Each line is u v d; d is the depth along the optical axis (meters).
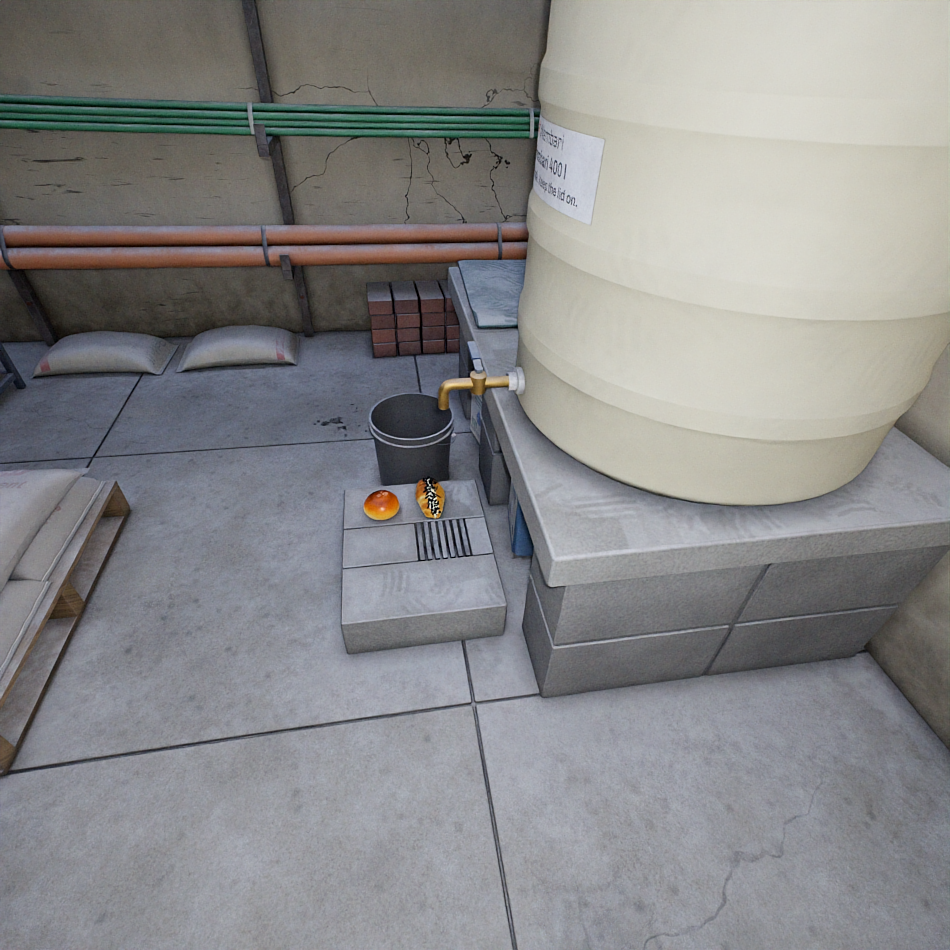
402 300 2.347
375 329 2.415
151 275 2.387
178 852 1.018
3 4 1.806
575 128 0.798
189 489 1.773
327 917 0.952
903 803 1.123
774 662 1.319
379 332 2.423
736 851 1.046
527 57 2.100
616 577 0.959
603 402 0.944
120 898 0.966
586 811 1.088
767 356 0.789
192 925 0.940
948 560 1.166
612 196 0.779
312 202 2.300
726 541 0.950
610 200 0.784
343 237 2.147
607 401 0.937
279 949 0.919
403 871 1.004
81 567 1.496
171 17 1.880
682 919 0.966
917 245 0.688
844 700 1.287
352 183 2.278
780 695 1.290
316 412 2.137
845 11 0.560
